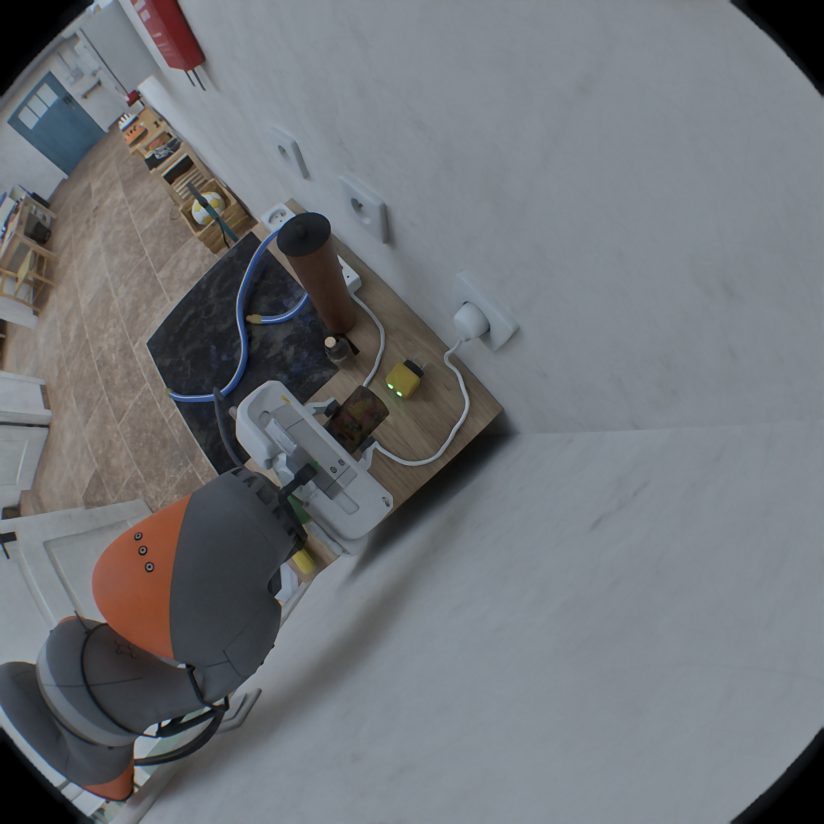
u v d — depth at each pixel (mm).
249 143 437
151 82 491
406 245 342
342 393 516
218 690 142
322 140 260
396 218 304
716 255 76
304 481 233
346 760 110
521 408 443
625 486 182
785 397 73
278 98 224
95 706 68
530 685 104
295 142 304
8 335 1447
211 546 185
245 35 124
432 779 75
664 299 121
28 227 1214
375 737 124
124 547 147
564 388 292
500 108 106
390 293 529
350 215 367
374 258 473
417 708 135
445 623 211
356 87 151
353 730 140
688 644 61
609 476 210
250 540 211
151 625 127
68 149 1275
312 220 274
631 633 89
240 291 504
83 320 1428
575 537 186
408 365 478
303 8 80
